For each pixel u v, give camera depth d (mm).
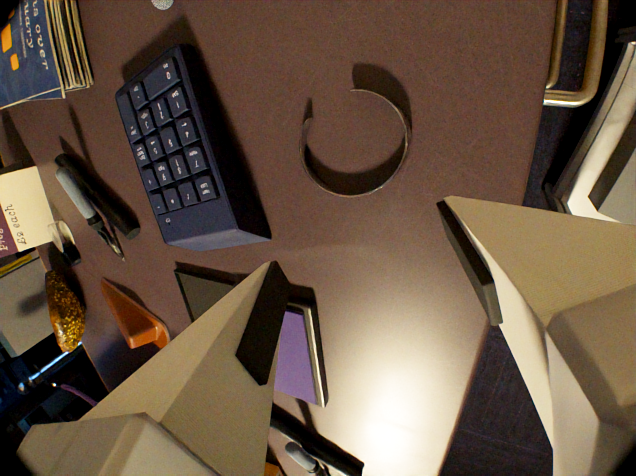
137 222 297
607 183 663
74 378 4105
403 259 190
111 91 240
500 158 145
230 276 268
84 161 298
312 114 176
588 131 701
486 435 1426
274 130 191
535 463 1370
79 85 240
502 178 148
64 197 349
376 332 223
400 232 183
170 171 214
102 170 289
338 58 158
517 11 118
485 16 124
